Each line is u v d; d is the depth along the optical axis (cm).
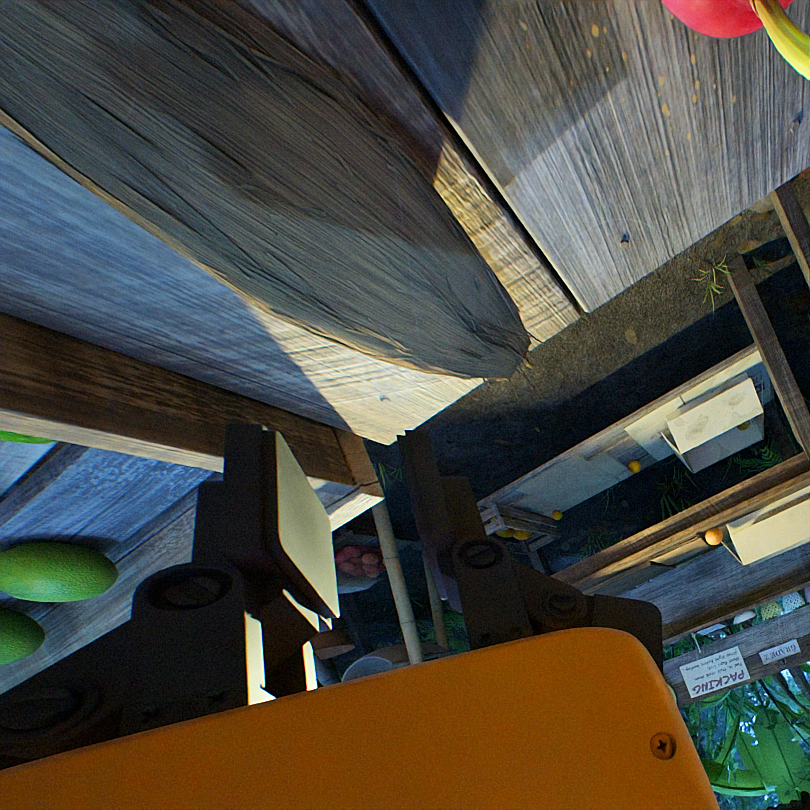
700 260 117.3
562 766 5.9
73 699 5.3
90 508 29.4
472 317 21.4
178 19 11.3
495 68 15.1
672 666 188.3
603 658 7.4
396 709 5.6
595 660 7.3
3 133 12.4
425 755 5.3
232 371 21.9
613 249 23.8
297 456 25.4
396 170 15.8
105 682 5.6
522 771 5.6
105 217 14.8
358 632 234.4
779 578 179.2
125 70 11.5
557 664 7.0
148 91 11.9
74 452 25.6
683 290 125.5
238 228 14.8
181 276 17.3
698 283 125.2
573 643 7.4
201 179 13.5
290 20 12.5
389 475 154.9
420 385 27.8
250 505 7.0
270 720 5.1
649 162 20.2
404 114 15.3
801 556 176.3
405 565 243.3
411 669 6.1
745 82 18.6
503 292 21.2
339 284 17.6
